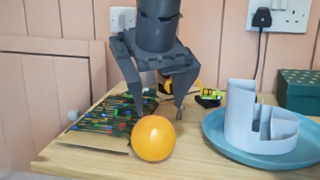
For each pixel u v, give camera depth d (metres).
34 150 1.140
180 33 0.881
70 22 0.946
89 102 1.013
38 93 1.047
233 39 0.854
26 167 1.178
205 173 0.514
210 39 0.867
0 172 0.459
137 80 0.417
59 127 1.076
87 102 1.015
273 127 0.602
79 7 0.923
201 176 0.507
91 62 0.960
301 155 0.559
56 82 1.016
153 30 0.401
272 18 0.803
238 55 0.866
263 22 0.789
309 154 0.563
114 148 0.551
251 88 0.590
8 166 1.198
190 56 0.439
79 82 0.996
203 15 0.849
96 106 0.705
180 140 0.617
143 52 0.424
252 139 0.551
